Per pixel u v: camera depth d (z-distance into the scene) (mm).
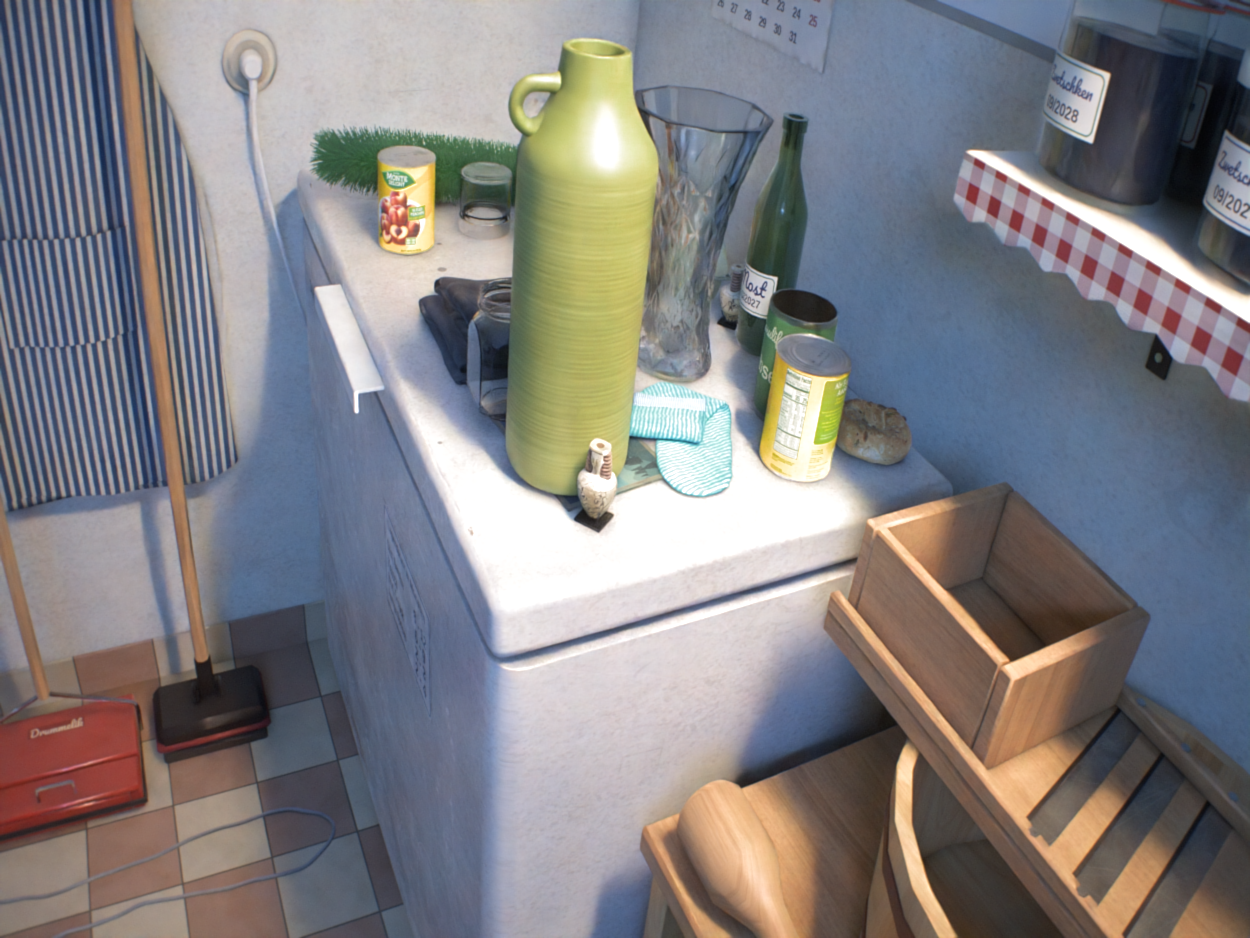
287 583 1866
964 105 1045
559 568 819
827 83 1251
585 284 791
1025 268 1003
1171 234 647
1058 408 989
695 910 860
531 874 957
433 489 903
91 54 1269
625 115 762
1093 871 663
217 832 1575
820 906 877
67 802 1498
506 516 864
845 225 1261
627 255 795
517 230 806
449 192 1377
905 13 1104
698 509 909
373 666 1393
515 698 835
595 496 845
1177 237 644
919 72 1099
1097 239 631
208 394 1552
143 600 1730
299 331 1650
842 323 1295
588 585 816
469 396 1010
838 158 1254
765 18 1344
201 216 1450
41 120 1266
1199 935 628
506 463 926
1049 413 1000
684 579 864
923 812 859
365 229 1309
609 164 752
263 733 1730
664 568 849
